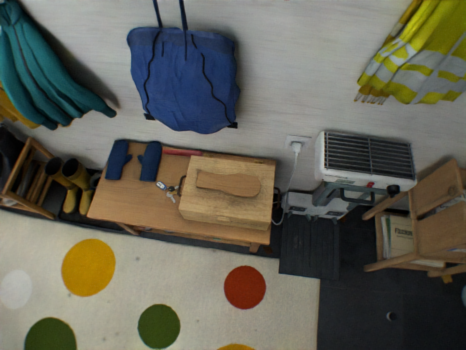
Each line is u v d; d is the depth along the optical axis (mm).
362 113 787
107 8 581
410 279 1302
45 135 1219
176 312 1243
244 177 877
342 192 848
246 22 577
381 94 688
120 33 644
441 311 1227
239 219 869
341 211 1288
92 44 685
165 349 1172
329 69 660
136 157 1083
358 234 1407
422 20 427
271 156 1100
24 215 1435
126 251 1362
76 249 1364
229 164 938
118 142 1092
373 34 551
